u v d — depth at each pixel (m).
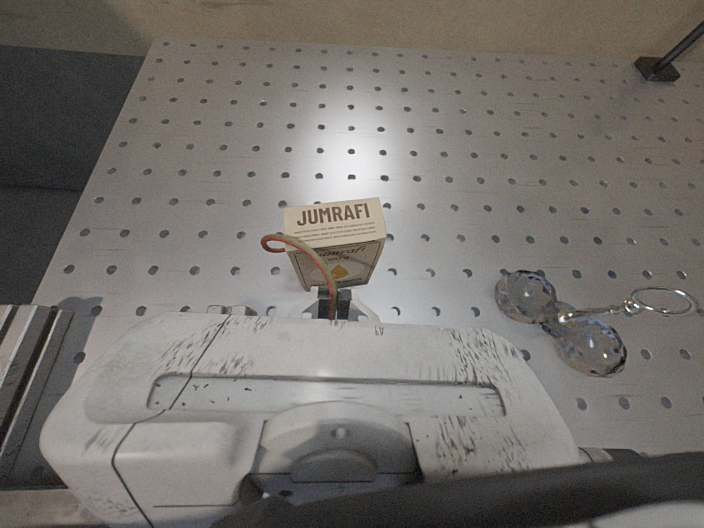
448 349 0.128
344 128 0.412
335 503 0.052
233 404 0.095
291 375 0.106
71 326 0.280
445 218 0.356
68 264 0.306
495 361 0.124
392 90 0.453
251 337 0.121
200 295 0.299
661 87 0.493
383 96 0.446
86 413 0.078
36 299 0.289
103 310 0.288
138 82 0.430
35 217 1.100
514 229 0.354
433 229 0.348
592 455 0.102
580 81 0.488
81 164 0.987
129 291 0.297
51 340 0.262
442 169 0.389
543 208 0.370
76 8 0.532
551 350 0.294
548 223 0.361
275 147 0.390
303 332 0.128
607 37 0.532
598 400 0.277
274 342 0.120
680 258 0.349
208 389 0.099
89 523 0.187
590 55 0.564
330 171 0.378
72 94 0.714
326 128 0.410
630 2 0.481
